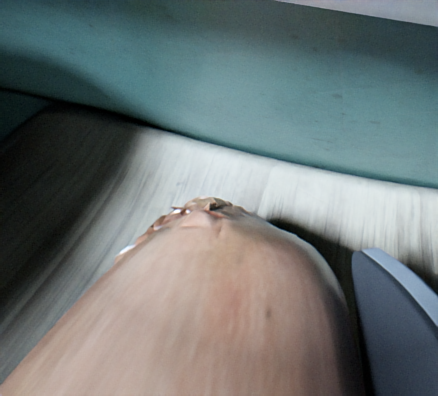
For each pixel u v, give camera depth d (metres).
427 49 0.050
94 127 0.137
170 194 0.121
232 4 0.051
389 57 0.054
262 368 0.053
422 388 0.056
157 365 0.052
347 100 0.073
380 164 0.114
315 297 0.063
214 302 0.055
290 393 0.053
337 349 0.061
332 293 0.068
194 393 0.050
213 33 0.060
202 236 0.066
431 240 0.112
